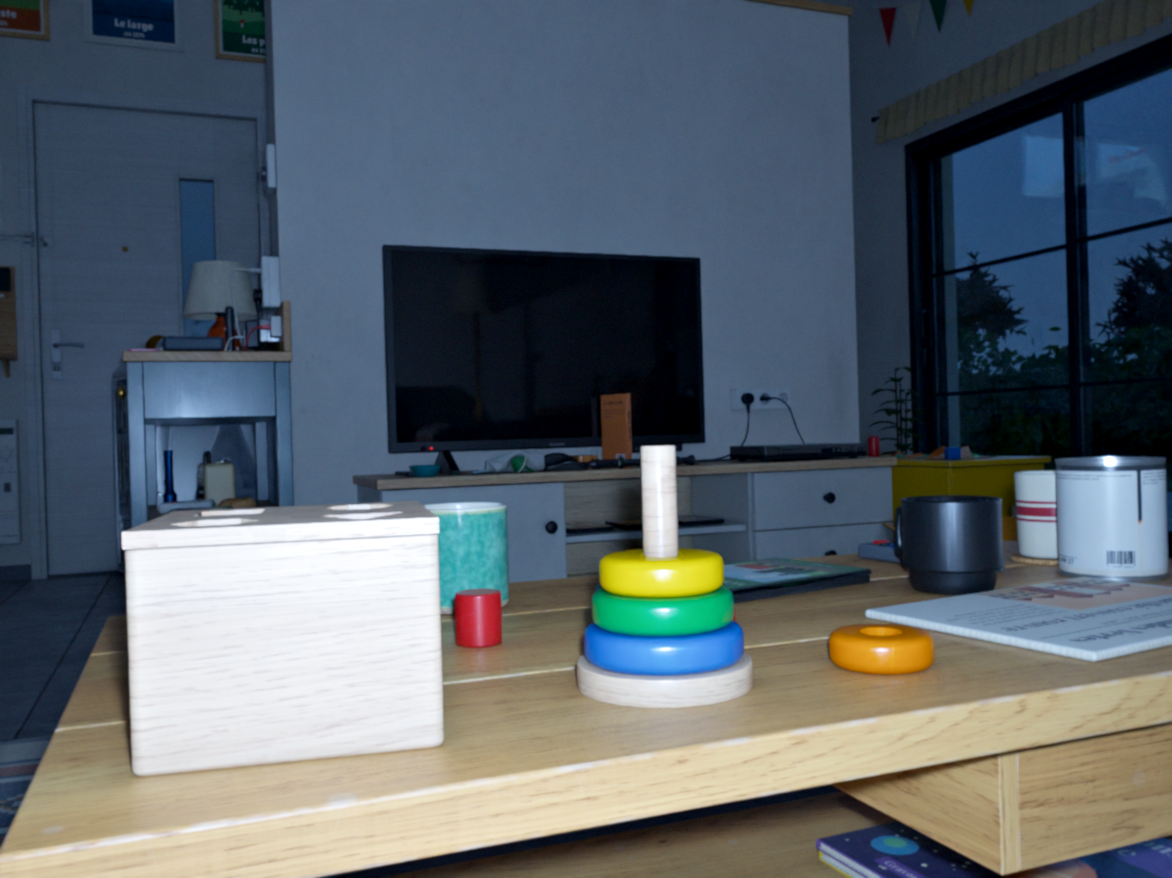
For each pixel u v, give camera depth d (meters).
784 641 0.750
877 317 5.938
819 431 3.491
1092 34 4.386
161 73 4.717
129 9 4.659
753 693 0.605
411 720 0.512
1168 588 0.892
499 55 3.077
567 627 0.829
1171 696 0.628
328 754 0.502
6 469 4.391
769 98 3.424
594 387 2.956
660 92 3.275
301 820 0.437
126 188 4.687
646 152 3.255
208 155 4.818
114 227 4.668
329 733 0.502
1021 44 4.758
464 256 2.815
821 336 3.496
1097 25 4.341
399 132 2.964
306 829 0.437
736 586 0.932
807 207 3.478
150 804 0.447
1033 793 0.651
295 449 2.852
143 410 2.329
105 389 4.651
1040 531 1.118
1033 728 0.587
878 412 5.955
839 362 3.522
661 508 0.621
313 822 0.438
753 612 0.873
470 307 2.821
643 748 0.506
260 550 0.495
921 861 0.942
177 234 4.761
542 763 0.487
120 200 4.678
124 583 4.294
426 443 2.774
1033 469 3.327
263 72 4.883
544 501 2.694
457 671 0.684
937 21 5.375
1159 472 0.986
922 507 0.932
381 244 2.943
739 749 0.516
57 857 0.402
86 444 4.621
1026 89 4.847
